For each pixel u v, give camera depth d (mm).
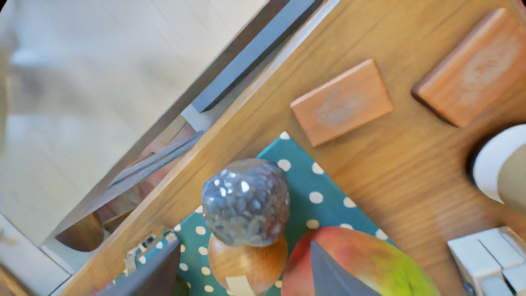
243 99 207
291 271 180
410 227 218
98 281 377
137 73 217
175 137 1133
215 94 737
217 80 718
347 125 177
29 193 326
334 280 84
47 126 269
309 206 231
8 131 287
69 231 868
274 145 213
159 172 1242
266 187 155
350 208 221
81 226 840
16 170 313
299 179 221
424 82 160
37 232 361
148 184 1292
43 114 263
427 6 152
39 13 215
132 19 198
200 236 283
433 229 213
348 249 154
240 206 152
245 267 219
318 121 181
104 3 198
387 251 148
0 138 296
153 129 252
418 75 169
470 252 194
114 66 220
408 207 210
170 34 196
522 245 174
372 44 167
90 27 210
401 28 160
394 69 170
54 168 294
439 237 215
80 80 234
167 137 1141
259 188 154
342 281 80
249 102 205
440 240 216
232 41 189
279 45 730
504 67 142
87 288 394
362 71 161
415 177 198
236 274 220
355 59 173
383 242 163
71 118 256
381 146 194
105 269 359
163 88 217
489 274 175
